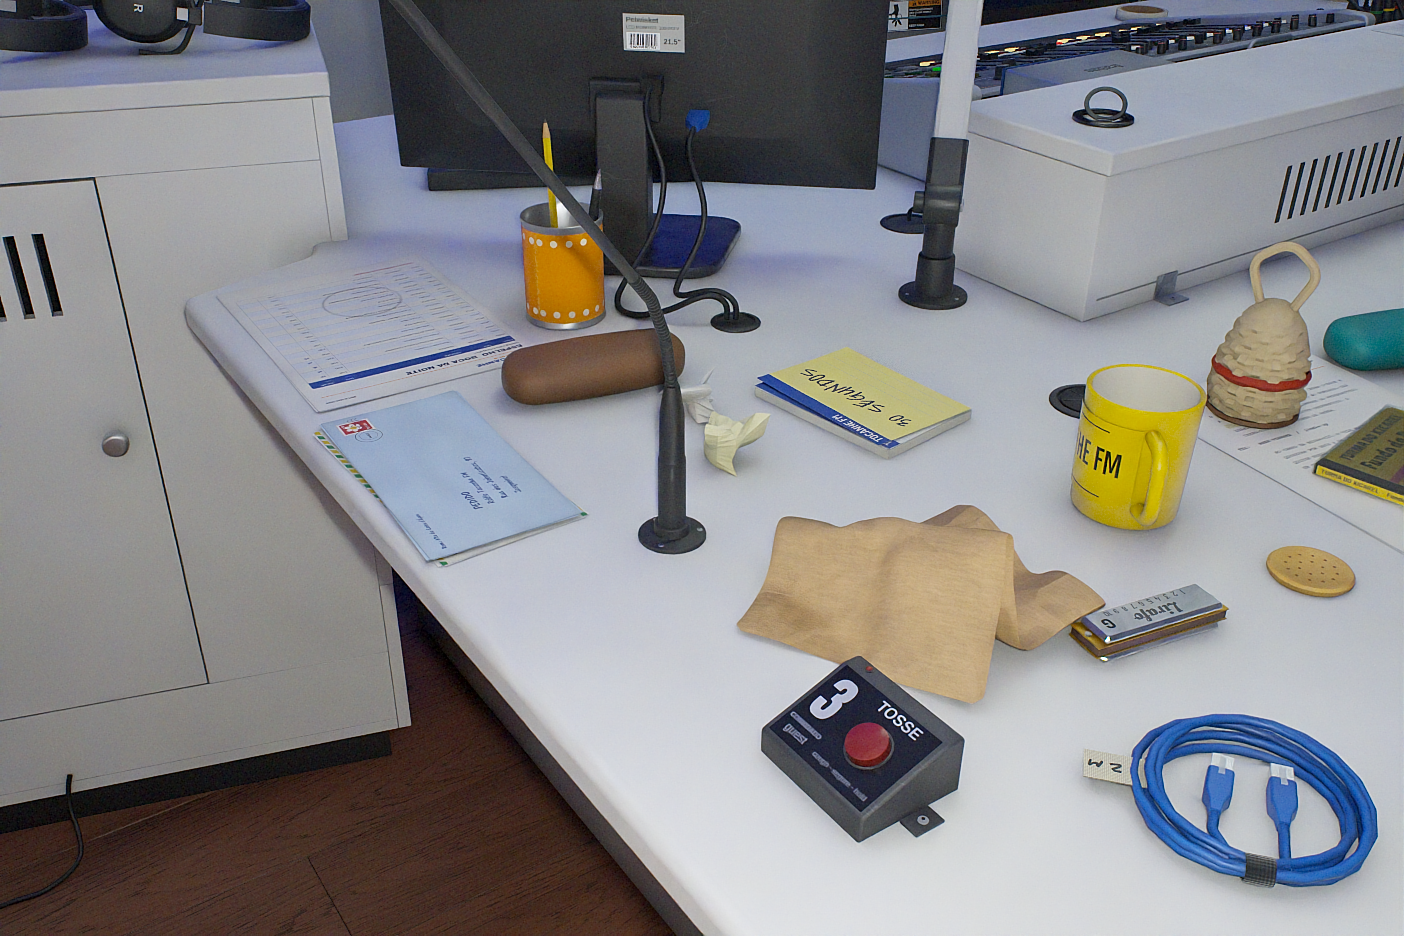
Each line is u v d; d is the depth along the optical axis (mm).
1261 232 1356
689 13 1250
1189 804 689
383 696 1729
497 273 1342
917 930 615
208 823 1703
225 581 1576
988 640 754
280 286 1302
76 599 1527
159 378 1434
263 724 1692
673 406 854
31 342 1373
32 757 1610
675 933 1550
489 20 1280
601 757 717
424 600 879
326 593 1628
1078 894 635
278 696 1678
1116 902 631
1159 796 673
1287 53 1516
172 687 1623
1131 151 1173
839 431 1039
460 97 1327
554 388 1067
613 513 937
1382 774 710
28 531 1470
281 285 1305
